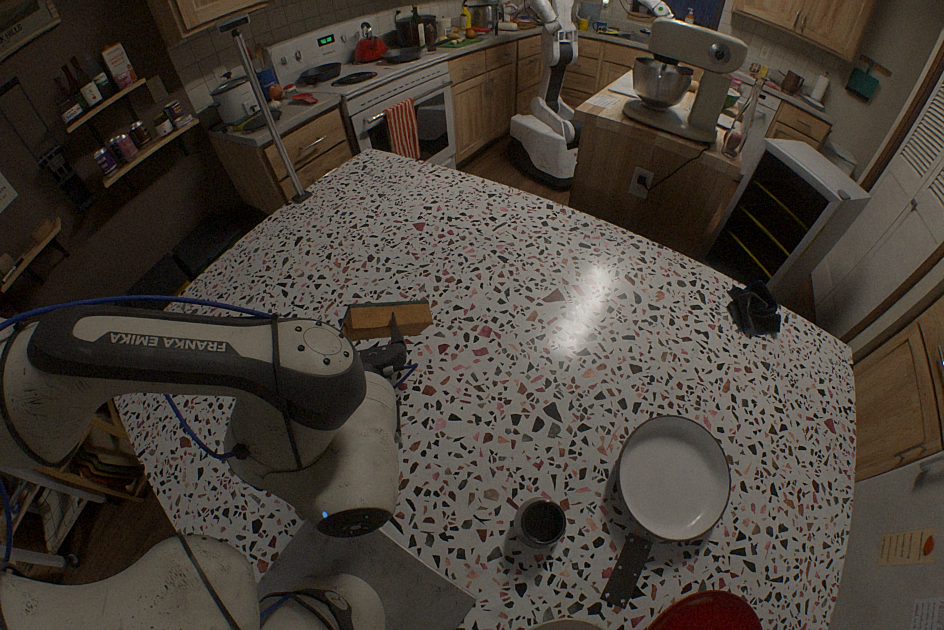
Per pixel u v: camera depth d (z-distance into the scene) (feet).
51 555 2.116
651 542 1.554
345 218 3.225
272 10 3.638
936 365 1.885
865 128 5.181
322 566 1.486
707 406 1.999
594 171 3.721
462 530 1.661
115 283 3.611
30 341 0.326
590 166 3.701
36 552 1.875
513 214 3.152
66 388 0.369
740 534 1.505
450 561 1.564
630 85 3.829
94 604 0.314
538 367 2.223
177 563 0.508
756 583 1.316
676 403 2.029
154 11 2.158
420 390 2.149
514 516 1.698
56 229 2.226
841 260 4.645
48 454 0.361
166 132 3.127
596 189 3.892
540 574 1.511
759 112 6.028
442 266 2.773
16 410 0.289
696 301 2.511
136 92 2.687
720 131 3.147
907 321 2.597
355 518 0.810
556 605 1.410
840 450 1.681
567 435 1.953
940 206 2.076
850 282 4.202
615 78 7.657
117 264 3.545
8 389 0.279
